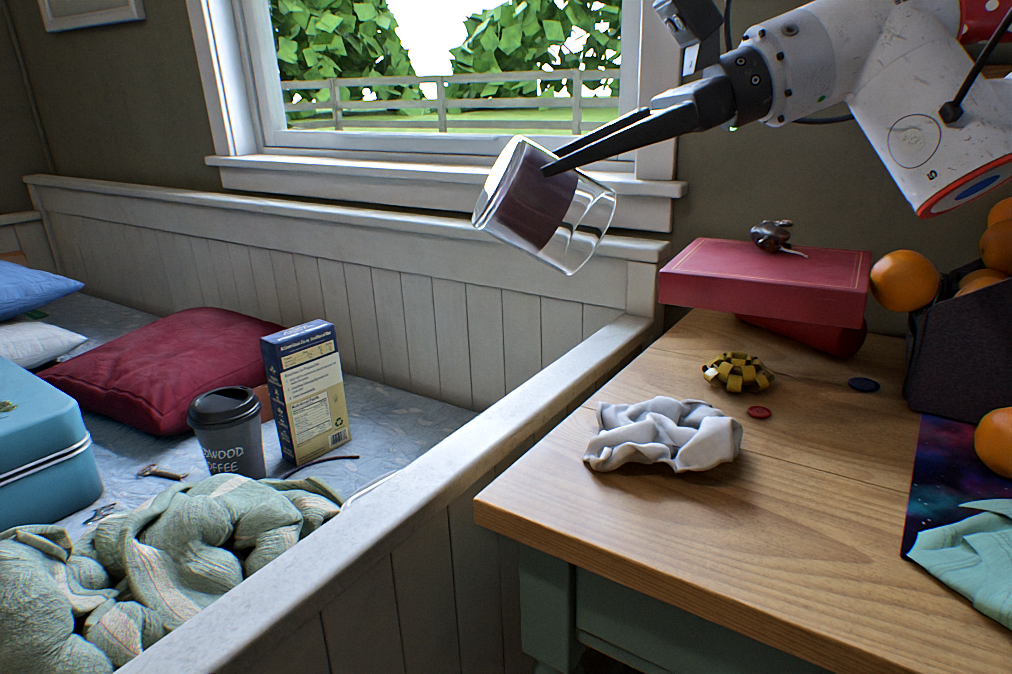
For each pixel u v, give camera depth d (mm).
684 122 450
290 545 693
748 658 476
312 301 1373
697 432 539
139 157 1708
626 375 746
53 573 603
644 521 501
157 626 596
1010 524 474
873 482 538
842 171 807
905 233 791
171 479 989
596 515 509
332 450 1053
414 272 1167
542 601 573
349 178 1279
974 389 602
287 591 443
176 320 1295
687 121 450
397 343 1266
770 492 530
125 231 1728
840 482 540
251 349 1213
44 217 1959
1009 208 687
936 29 461
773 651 462
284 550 684
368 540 491
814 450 586
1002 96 452
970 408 608
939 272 712
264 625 417
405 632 577
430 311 1186
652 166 927
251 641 408
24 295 1342
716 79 470
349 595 504
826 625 401
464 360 1179
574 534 489
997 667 370
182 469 1014
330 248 1275
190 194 1476
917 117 455
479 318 1125
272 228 1357
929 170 454
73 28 1645
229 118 1444
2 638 523
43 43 1789
